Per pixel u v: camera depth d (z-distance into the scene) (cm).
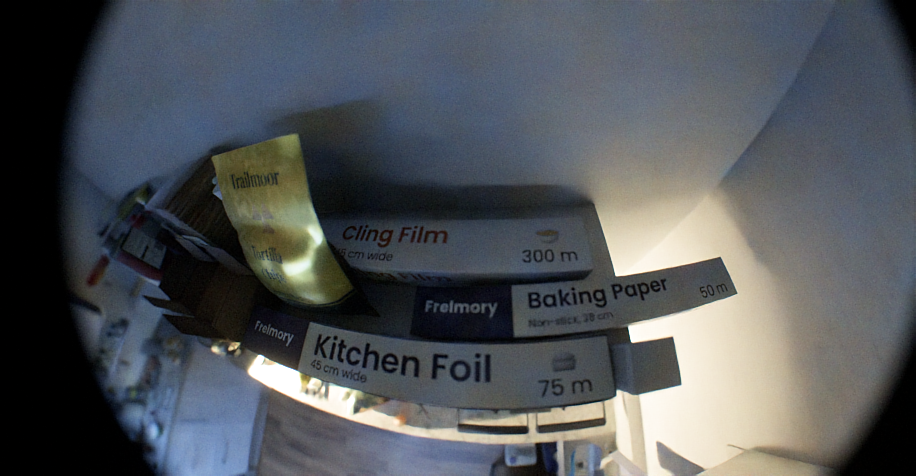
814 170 13.5
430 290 22.3
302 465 73.2
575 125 24.0
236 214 17.4
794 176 16.5
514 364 17.1
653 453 33.0
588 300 20.6
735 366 21.8
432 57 17.9
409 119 23.2
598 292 21.1
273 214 16.9
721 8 11.6
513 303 21.1
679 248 42.5
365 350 17.8
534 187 32.7
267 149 14.9
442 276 23.5
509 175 30.7
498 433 45.4
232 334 15.5
